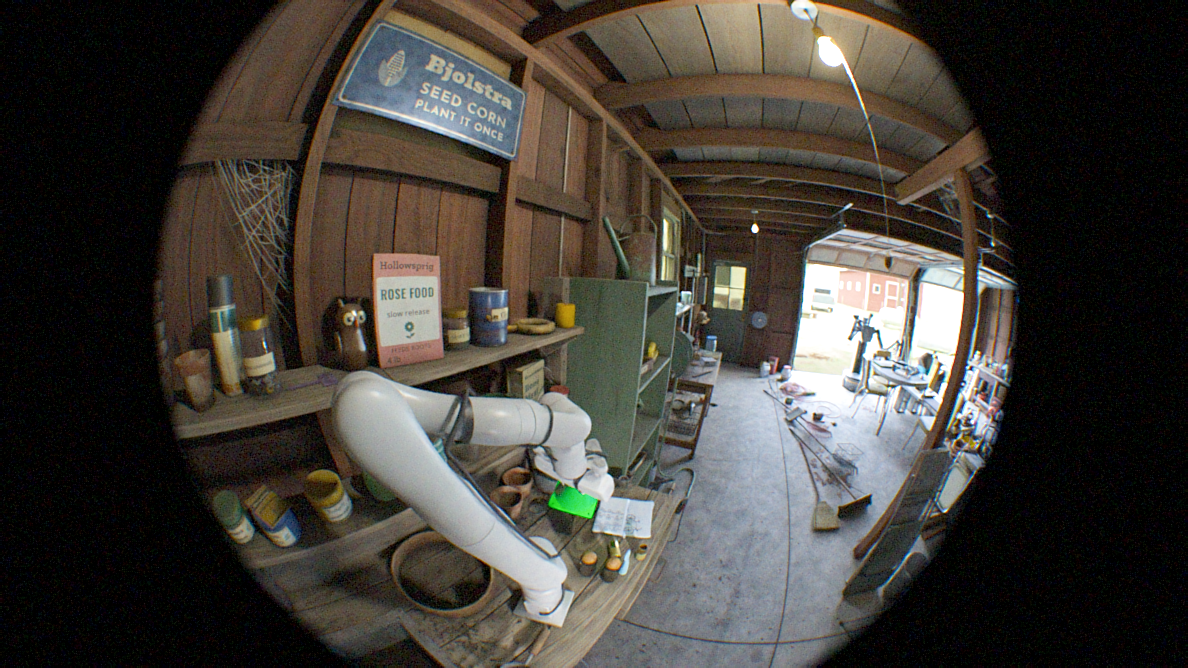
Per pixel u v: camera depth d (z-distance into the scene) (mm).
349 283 490
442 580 390
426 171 587
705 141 1519
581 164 1289
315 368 343
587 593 434
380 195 525
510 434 324
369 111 366
